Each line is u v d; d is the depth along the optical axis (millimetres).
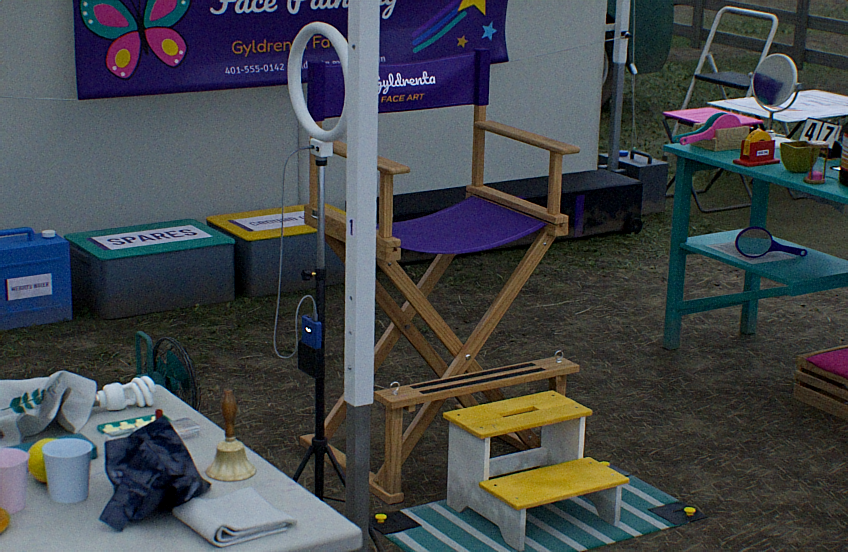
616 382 5332
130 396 3130
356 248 3148
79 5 5845
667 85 10463
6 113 5904
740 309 6096
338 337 5693
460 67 4637
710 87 10466
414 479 4565
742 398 5220
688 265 6630
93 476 2812
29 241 5707
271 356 5494
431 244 4415
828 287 5211
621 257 6720
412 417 5003
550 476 4267
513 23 6930
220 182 6427
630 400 5181
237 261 6114
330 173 6673
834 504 4471
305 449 4749
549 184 4482
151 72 6055
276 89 6436
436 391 4360
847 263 5333
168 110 6226
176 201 6351
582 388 5273
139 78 6034
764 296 5237
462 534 4237
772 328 5894
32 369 5324
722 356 5596
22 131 5954
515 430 4234
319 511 2700
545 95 7121
